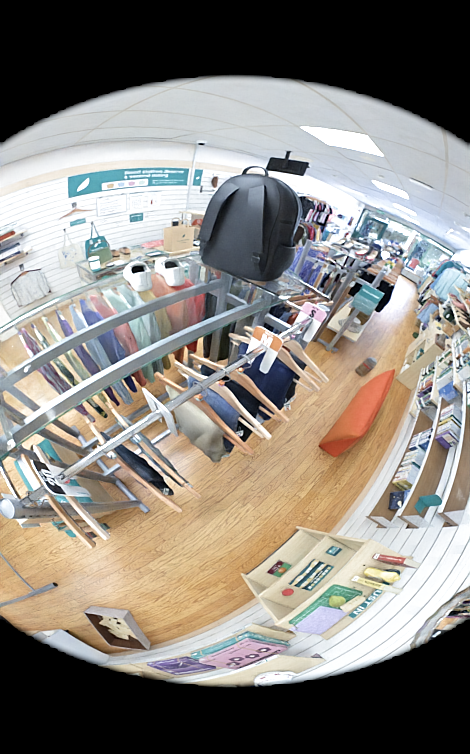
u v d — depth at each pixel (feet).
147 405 4.820
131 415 4.603
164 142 3.622
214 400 2.354
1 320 5.767
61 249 5.924
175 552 3.602
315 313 2.500
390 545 2.284
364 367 7.481
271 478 5.141
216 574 3.325
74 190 3.899
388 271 6.062
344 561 2.633
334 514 4.602
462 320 5.147
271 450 5.632
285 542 4.008
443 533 1.564
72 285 7.861
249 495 4.798
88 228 6.054
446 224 6.575
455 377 3.911
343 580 1.606
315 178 10.424
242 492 4.829
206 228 2.167
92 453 1.273
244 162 6.774
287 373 2.729
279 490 4.955
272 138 3.072
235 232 2.126
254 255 2.229
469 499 1.681
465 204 2.262
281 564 3.377
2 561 1.629
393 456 5.284
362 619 0.820
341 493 5.005
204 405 1.960
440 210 4.628
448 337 6.769
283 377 2.816
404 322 11.907
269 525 4.334
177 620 2.084
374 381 6.055
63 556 2.746
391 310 12.608
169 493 2.427
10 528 2.649
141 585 2.772
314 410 6.605
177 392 2.317
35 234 4.481
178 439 5.474
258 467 5.293
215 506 4.521
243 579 3.281
